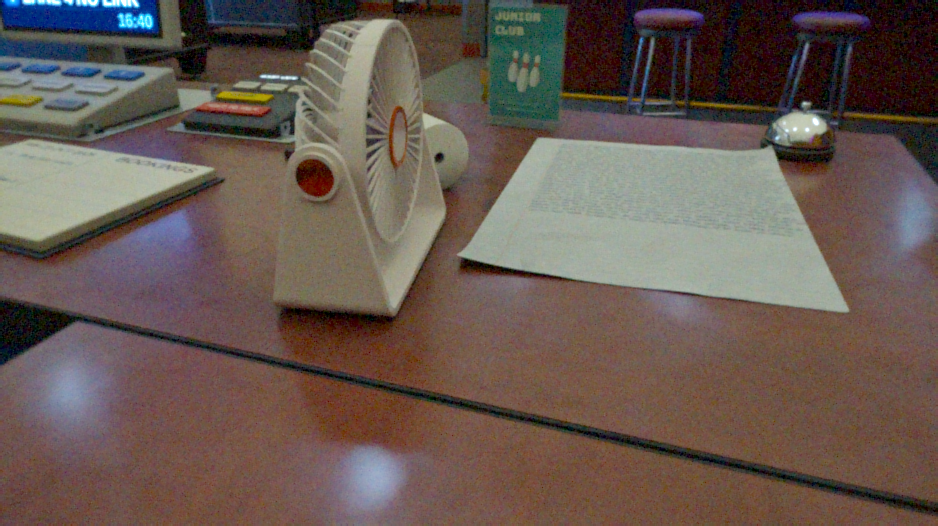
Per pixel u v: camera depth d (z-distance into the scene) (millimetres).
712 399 380
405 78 512
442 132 672
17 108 918
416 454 340
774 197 674
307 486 320
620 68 4352
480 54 6999
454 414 369
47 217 595
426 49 7559
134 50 5183
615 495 315
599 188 698
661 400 379
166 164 735
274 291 457
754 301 483
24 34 1118
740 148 835
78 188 664
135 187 666
